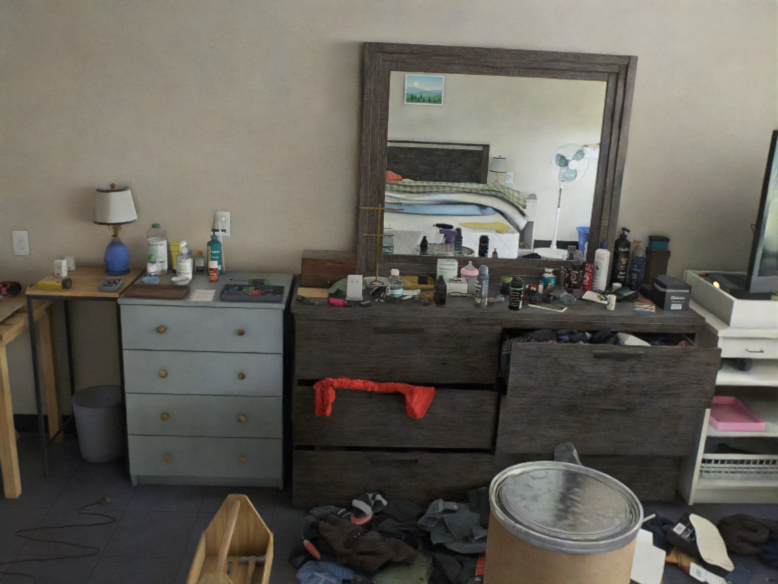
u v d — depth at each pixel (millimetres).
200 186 3368
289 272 3497
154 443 3178
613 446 3116
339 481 3096
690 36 3274
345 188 3399
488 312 3054
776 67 3326
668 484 3260
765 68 3326
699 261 3567
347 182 3391
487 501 2880
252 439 3192
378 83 3207
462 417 3087
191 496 3198
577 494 2123
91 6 3136
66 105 3245
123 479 3300
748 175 3460
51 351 3454
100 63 3202
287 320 3286
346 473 3087
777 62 3320
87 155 3308
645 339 3163
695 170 3443
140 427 3155
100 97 3242
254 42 3206
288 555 2841
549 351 2874
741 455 3293
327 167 3369
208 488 3265
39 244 3410
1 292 3333
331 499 3118
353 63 3248
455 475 3111
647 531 2976
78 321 3520
